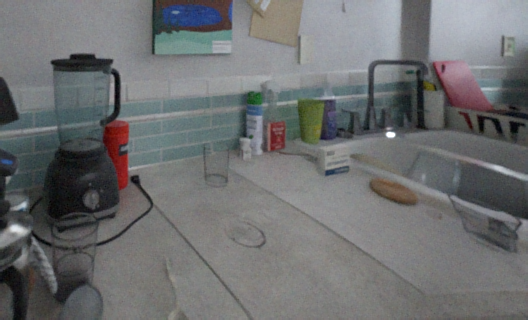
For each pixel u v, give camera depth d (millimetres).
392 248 717
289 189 925
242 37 1251
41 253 505
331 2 1461
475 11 1901
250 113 1191
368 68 1453
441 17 1713
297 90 1371
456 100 1655
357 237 731
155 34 1067
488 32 1944
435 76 1709
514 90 1989
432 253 731
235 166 1079
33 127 924
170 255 648
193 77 1160
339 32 1489
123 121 957
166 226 743
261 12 1271
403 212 854
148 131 1077
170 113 1113
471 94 1706
